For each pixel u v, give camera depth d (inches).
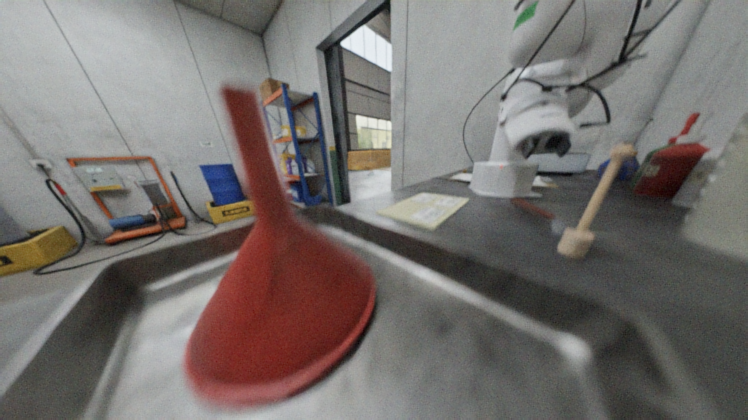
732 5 19.46
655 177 13.87
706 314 4.31
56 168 70.30
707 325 4.06
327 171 101.71
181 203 98.83
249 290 3.32
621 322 3.08
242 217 103.39
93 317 3.90
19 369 2.53
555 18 8.48
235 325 3.13
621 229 8.79
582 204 12.75
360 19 63.05
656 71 26.92
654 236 8.01
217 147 104.60
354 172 339.66
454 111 47.76
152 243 75.93
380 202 15.16
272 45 103.16
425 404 2.91
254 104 3.08
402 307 4.75
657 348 2.50
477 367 3.38
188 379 3.11
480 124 44.59
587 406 2.82
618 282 5.42
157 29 80.08
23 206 67.29
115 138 78.58
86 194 76.50
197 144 98.11
